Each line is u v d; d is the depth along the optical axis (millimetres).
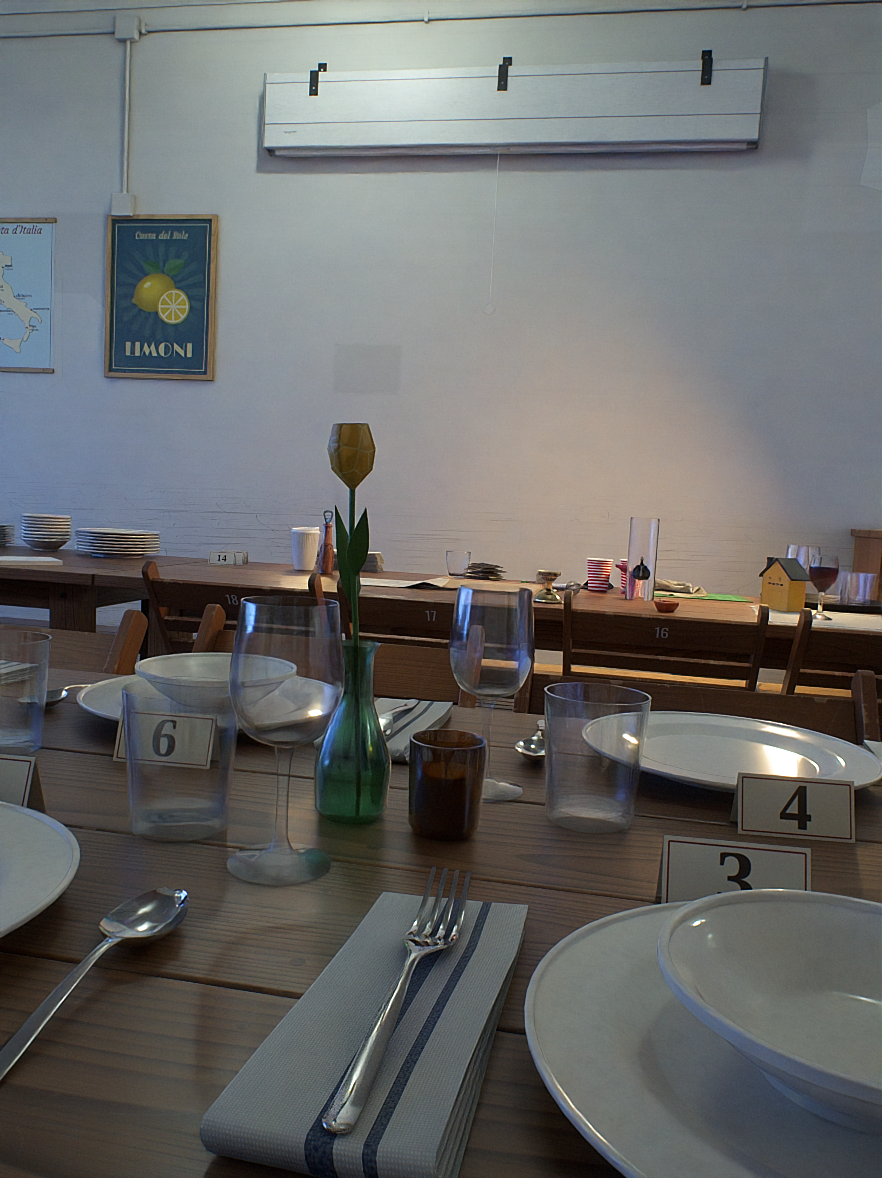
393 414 4107
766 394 3809
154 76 4189
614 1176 323
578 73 3752
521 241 3944
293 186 4110
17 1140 325
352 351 4119
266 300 4174
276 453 4223
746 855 543
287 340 4171
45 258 4355
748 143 3718
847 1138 334
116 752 783
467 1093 355
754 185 3754
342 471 627
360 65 4012
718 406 3848
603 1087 341
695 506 3897
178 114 4182
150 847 597
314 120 3968
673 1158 306
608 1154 302
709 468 3874
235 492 4274
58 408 4407
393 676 1372
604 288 3896
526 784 780
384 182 4033
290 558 4250
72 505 4434
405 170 4012
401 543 4147
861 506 3775
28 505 4477
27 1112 339
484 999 411
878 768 817
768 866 540
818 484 3799
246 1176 314
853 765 826
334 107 3948
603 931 468
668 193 3818
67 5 4228
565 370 3952
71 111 4277
